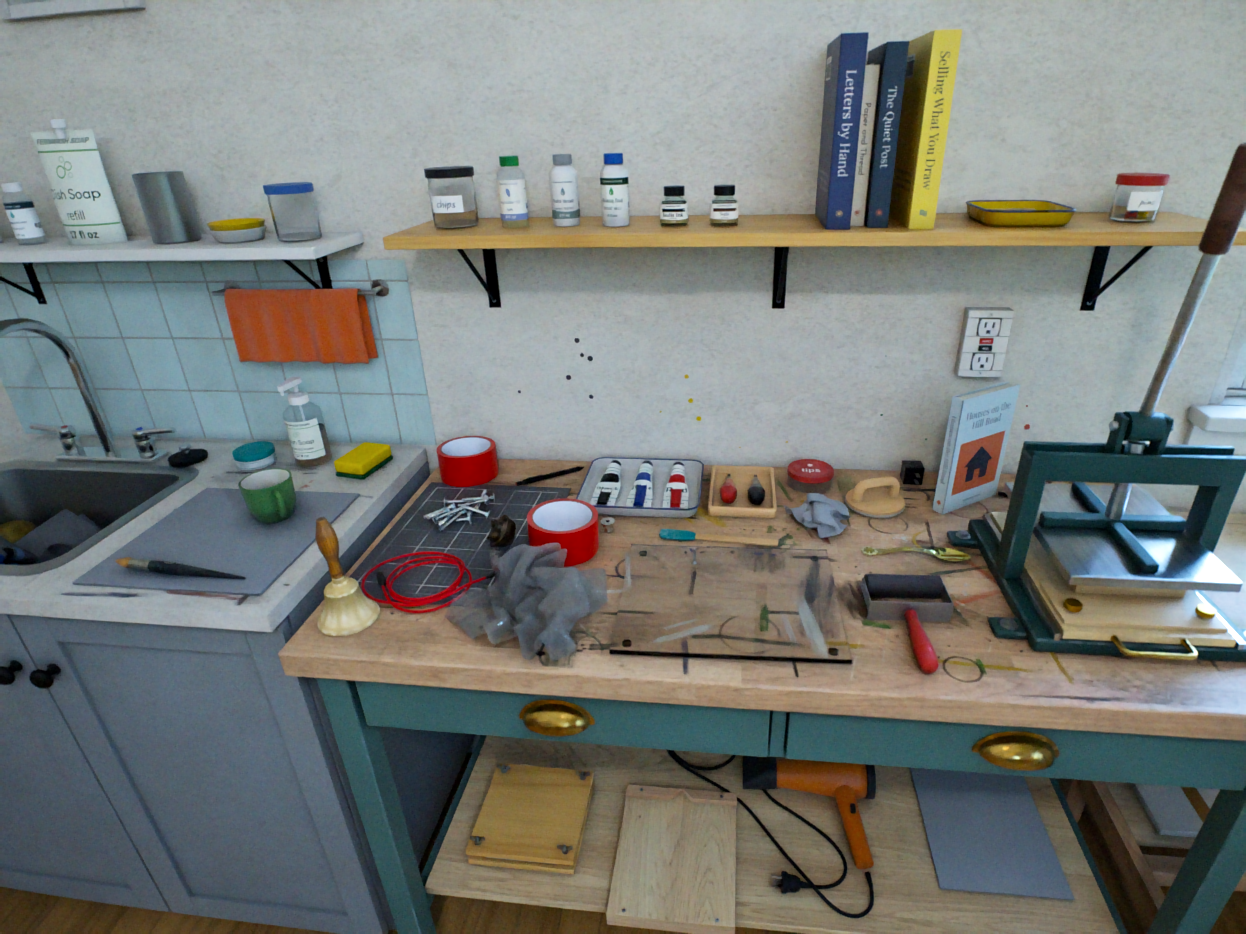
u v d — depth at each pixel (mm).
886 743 904
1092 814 1489
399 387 1400
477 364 1361
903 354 1254
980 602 978
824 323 1246
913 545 1110
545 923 1449
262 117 1202
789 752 931
